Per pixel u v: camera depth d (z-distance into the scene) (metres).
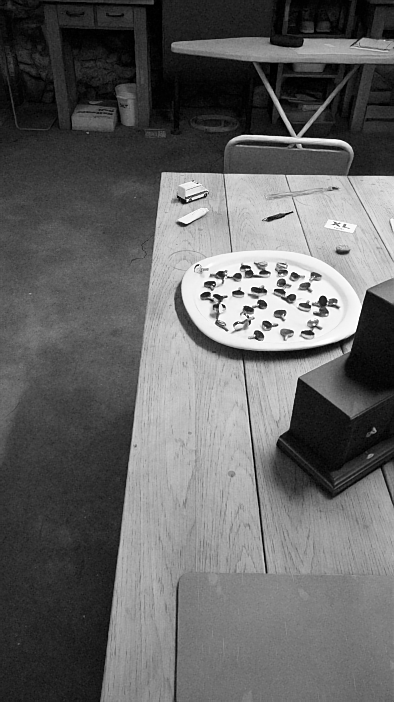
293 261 1.109
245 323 0.951
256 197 1.387
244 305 1.002
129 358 2.162
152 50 4.415
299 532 0.656
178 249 1.175
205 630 0.563
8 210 3.138
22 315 2.366
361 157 3.900
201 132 4.245
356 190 1.432
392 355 0.682
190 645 0.552
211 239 1.213
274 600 0.588
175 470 0.722
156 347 0.918
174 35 3.702
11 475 1.717
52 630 1.363
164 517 0.667
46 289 2.525
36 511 1.619
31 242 2.860
